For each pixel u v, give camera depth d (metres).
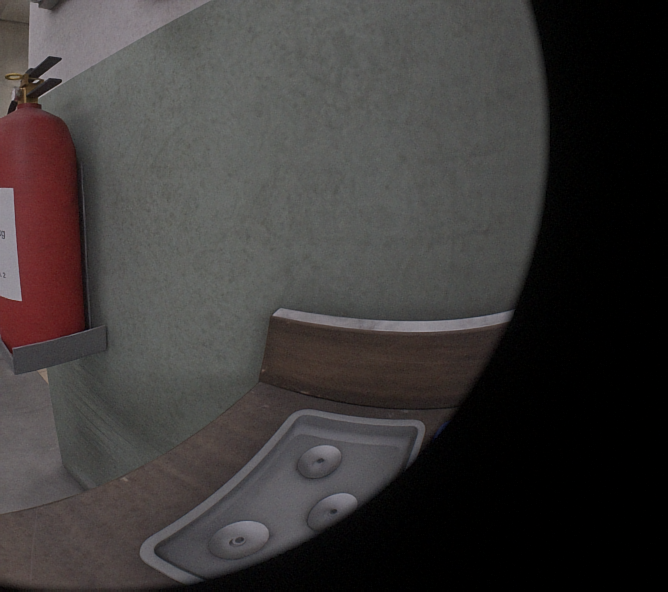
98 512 0.078
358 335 0.132
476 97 0.082
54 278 0.449
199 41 0.336
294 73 0.236
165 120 0.385
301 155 0.230
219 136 0.313
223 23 0.305
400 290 0.127
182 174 0.357
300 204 0.227
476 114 0.083
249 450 0.113
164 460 0.126
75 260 0.487
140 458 0.349
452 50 0.099
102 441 0.460
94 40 0.536
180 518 0.058
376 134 0.168
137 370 0.396
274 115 0.256
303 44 0.226
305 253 0.216
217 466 0.107
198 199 0.334
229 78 0.301
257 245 0.262
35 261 0.443
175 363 0.332
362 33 0.174
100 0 0.522
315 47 0.216
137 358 0.399
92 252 0.524
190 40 0.348
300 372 0.166
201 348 0.301
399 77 0.148
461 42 0.090
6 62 3.602
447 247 0.097
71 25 0.616
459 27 0.089
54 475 0.593
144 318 0.396
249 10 0.275
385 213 0.155
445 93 0.110
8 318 0.440
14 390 1.163
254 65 0.274
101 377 0.481
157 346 0.366
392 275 0.138
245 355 0.247
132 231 0.433
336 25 0.195
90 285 0.527
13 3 3.272
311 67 0.221
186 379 0.310
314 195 0.216
